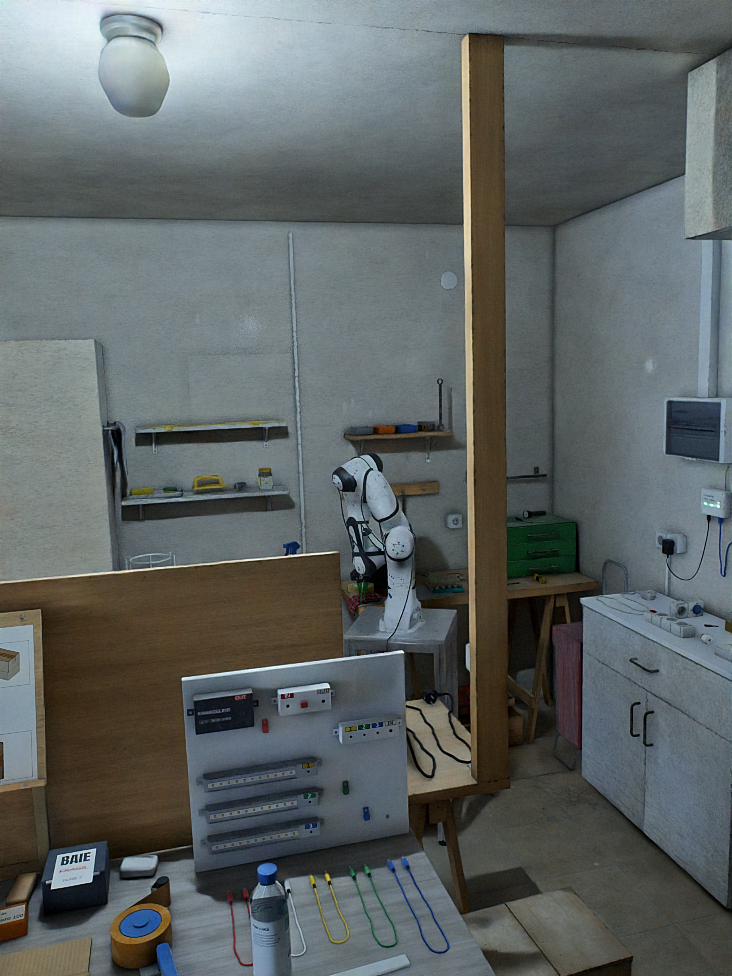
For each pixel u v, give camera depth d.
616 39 1.753
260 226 3.623
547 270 4.018
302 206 3.342
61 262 3.426
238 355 3.674
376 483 3.009
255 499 3.784
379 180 2.943
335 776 1.710
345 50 1.764
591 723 3.279
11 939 1.474
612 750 3.134
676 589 3.231
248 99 2.051
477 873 2.847
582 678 3.461
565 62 1.874
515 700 4.302
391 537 2.970
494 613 1.892
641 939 2.491
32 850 1.681
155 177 2.794
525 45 1.769
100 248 3.459
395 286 3.824
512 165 2.792
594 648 3.215
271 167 2.713
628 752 3.023
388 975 1.355
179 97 2.020
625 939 2.494
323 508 3.877
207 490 3.629
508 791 3.397
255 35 1.672
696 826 2.652
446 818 1.973
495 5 1.572
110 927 1.419
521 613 4.240
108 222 3.454
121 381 3.555
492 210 1.758
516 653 4.265
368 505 3.060
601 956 1.772
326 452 3.844
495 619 1.895
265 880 1.293
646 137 2.506
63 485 3.115
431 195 3.217
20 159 2.520
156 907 1.469
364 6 1.557
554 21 1.652
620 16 1.639
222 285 3.614
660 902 2.661
